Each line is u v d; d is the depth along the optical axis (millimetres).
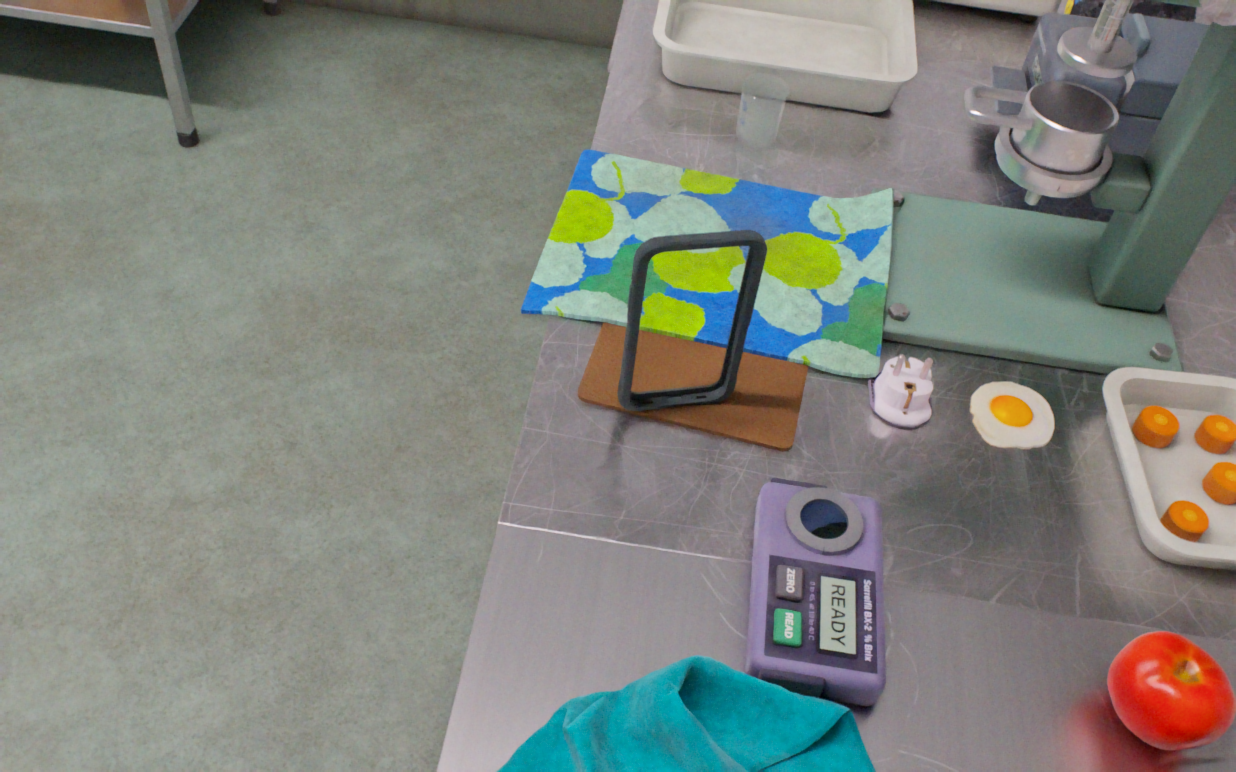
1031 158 803
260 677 1611
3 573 1686
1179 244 837
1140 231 834
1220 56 739
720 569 720
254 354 2008
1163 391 826
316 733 1564
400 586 1725
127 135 2379
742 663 677
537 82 2623
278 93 2517
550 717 645
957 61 1136
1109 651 703
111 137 2371
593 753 603
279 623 1668
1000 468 793
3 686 1572
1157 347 857
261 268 2151
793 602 672
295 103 2498
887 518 756
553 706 650
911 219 943
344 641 1658
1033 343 857
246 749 1541
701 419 795
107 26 2196
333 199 2298
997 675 686
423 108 2523
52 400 1905
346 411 1940
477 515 1821
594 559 717
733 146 1013
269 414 1923
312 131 2438
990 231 941
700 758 596
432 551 1770
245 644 1642
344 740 1560
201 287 2106
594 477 759
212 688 1594
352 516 1801
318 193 2306
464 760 625
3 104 2414
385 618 1688
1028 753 654
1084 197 1005
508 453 1909
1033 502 775
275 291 2114
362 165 2376
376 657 1645
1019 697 677
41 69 2505
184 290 2097
